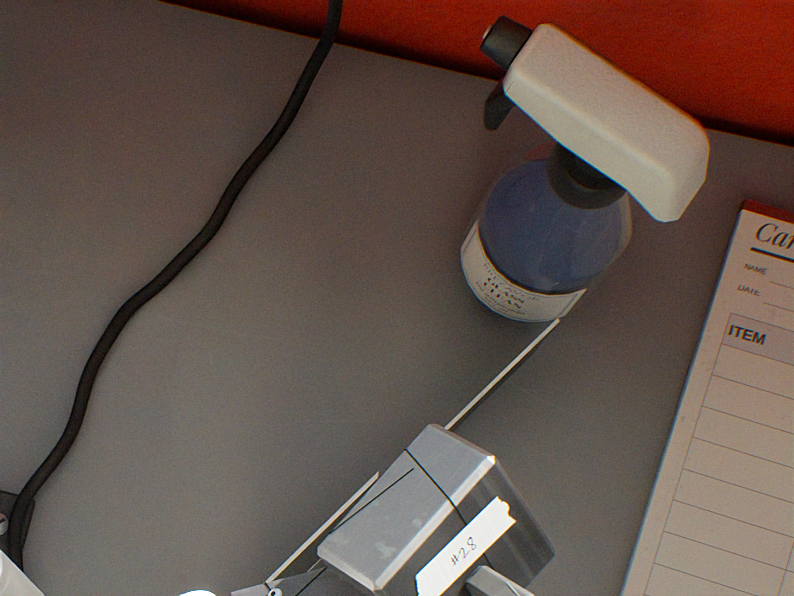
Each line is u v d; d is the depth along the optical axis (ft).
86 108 3.085
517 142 3.068
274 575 2.376
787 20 2.755
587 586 2.964
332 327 3.028
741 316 3.000
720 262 3.035
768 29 2.790
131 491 2.994
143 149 3.074
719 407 2.980
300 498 2.989
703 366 2.990
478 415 3.005
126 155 3.073
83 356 3.026
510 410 3.005
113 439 3.006
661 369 3.012
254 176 3.065
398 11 3.003
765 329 2.997
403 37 3.083
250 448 3.002
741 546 2.949
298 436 3.004
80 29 3.104
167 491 2.993
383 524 1.601
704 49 2.888
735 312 3.001
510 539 1.633
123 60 3.096
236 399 3.013
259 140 3.074
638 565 2.947
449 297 3.033
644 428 2.999
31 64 3.096
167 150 3.073
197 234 3.053
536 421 3.002
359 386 3.014
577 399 3.007
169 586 2.972
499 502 1.606
